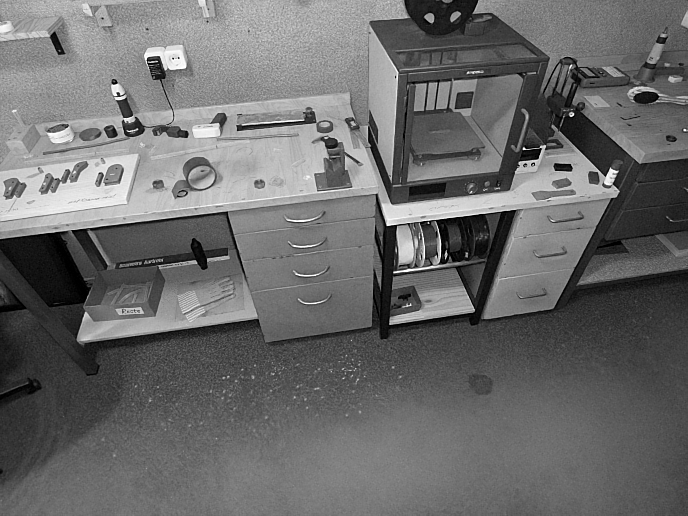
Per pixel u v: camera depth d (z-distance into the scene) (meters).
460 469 1.544
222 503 1.481
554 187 1.486
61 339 1.646
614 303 2.054
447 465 1.555
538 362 1.841
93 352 1.922
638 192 1.517
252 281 1.571
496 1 1.548
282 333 1.830
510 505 1.457
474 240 1.599
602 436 1.612
